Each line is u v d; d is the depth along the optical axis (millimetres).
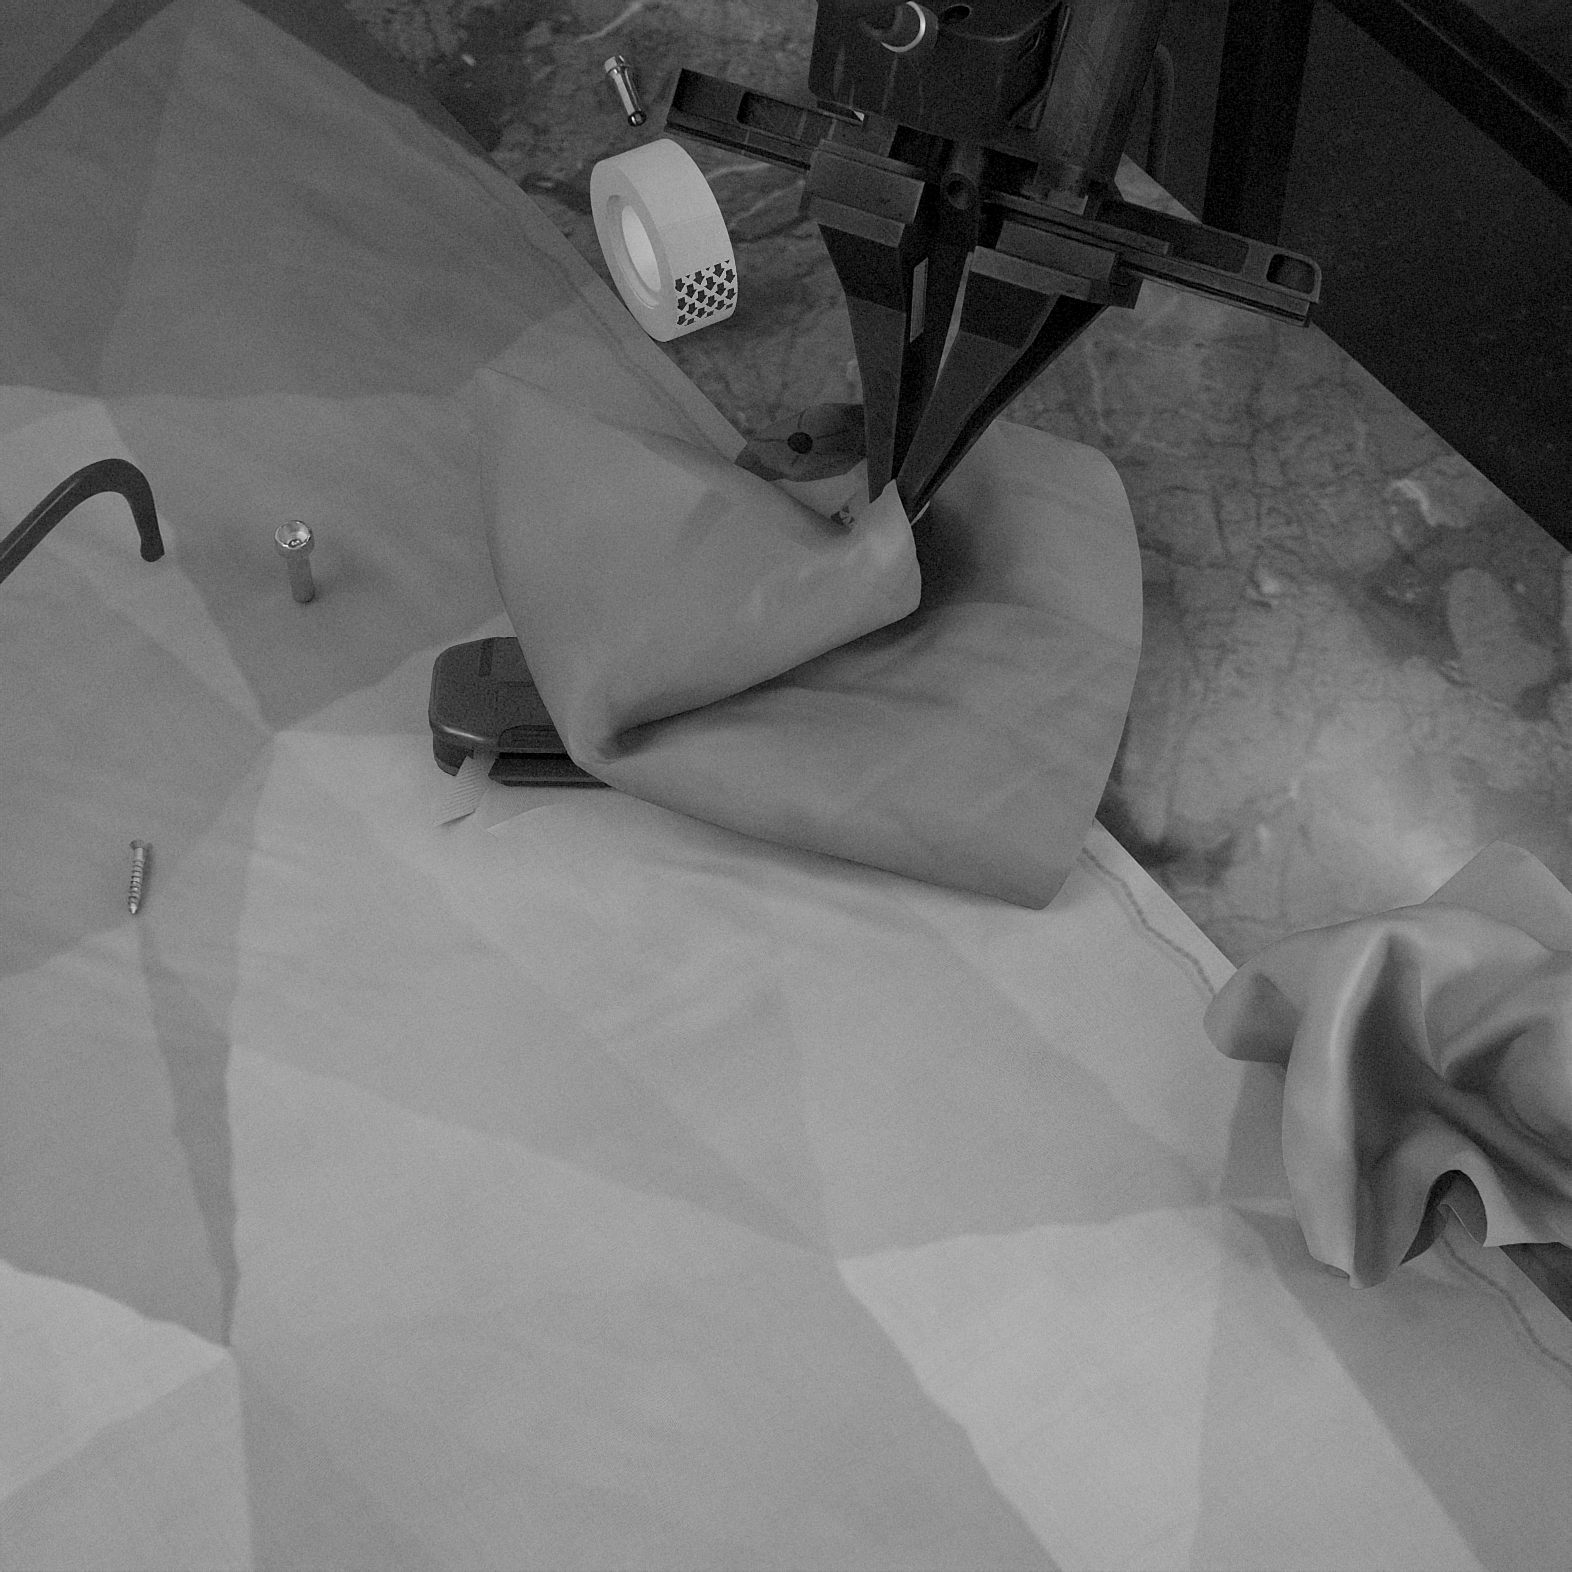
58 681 877
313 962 821
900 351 822
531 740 839
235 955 823
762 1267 768
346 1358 754
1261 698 875
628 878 837
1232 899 834
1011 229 811
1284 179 2125
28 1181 782
